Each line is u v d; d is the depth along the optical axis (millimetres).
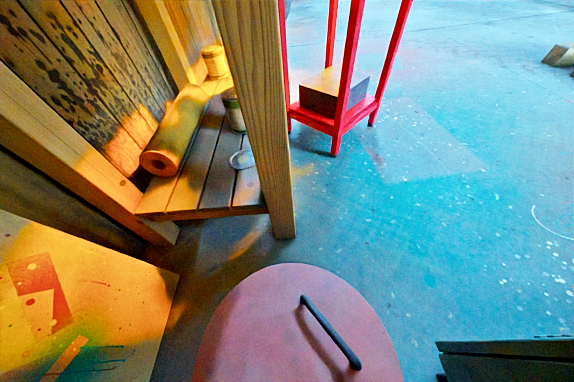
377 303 546
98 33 603
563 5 1933
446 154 866
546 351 225
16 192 399
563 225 627
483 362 304
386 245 644
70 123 507
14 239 337
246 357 246
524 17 1834
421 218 690
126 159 673
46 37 474
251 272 633
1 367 298
